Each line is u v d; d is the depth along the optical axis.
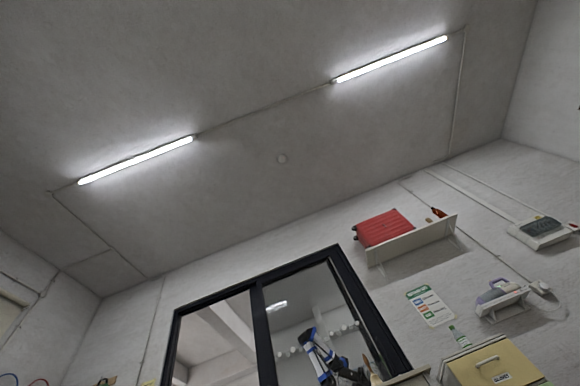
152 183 2.330
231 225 2.839
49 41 1.617
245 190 2.619
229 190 2.572
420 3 2.014
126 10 1.622
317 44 2.003
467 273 1.885
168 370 2.061
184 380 4.785
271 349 1.921
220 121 2.160
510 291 1.602
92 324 2.698
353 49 2.089
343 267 2.313
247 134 2.283
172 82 1.911
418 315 1.759
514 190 2.366
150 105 1.963
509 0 2.169
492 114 2.837
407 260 2.129
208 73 1.934
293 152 2.501
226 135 2.242
